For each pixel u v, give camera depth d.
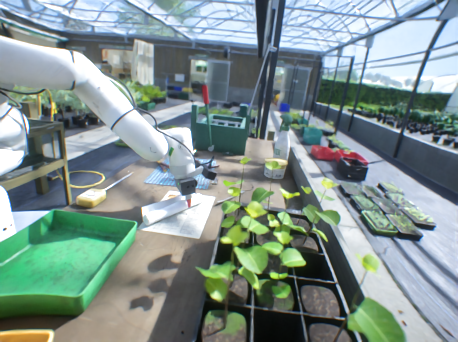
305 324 0.340
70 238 0.566
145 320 0.401
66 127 4.818
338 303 0.377
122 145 4.060
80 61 0.521
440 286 1.740
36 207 2.122
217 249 0.483
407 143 4.951
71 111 6.446
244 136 1.334
